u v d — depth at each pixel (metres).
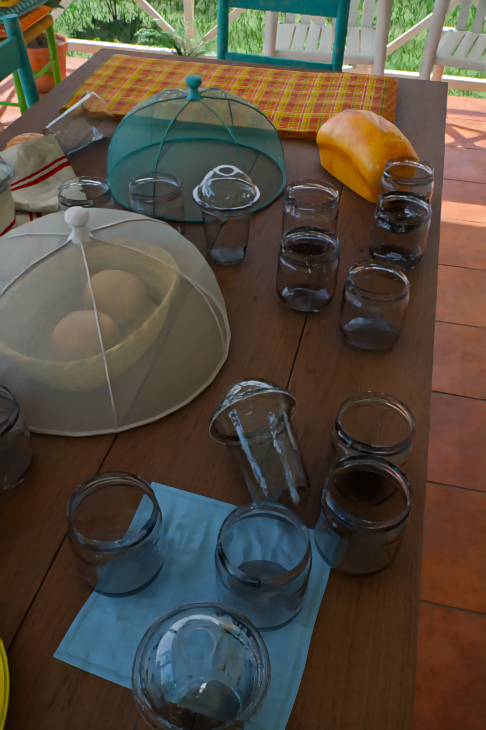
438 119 1.492
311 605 0.648
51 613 0.640
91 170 1.293
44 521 0.714
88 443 0.794
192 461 0.777
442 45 2.869
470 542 1.573
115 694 0.587
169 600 0.650
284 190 1.247
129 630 0.628
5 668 0.581
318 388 0.867
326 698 0.586
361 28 3.022
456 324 2.167
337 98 1.500
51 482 0.752
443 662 1.367
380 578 0.671
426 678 1.343
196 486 0.751
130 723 0.570
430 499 1.661
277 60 1.955
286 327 0.956
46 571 0.673
